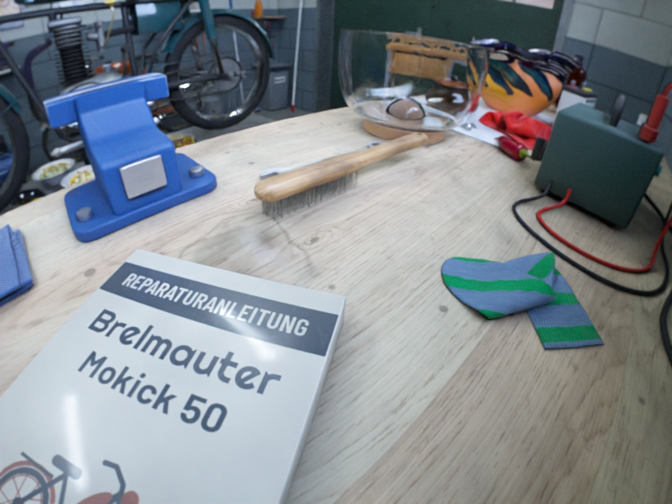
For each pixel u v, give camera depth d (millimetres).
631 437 149
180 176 361
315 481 142
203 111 3398
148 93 330
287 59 3795
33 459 109
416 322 227
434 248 296
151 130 318
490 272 262
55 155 350
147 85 324
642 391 174
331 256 281
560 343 209
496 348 210
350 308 236
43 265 248
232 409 148
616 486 128
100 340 170
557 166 372
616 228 354
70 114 277
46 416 127
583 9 1562
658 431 149
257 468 126
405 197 369
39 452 112
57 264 251
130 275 215
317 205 345
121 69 2370
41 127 2147
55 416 128
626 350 204
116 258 263
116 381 151
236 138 504
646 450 141
